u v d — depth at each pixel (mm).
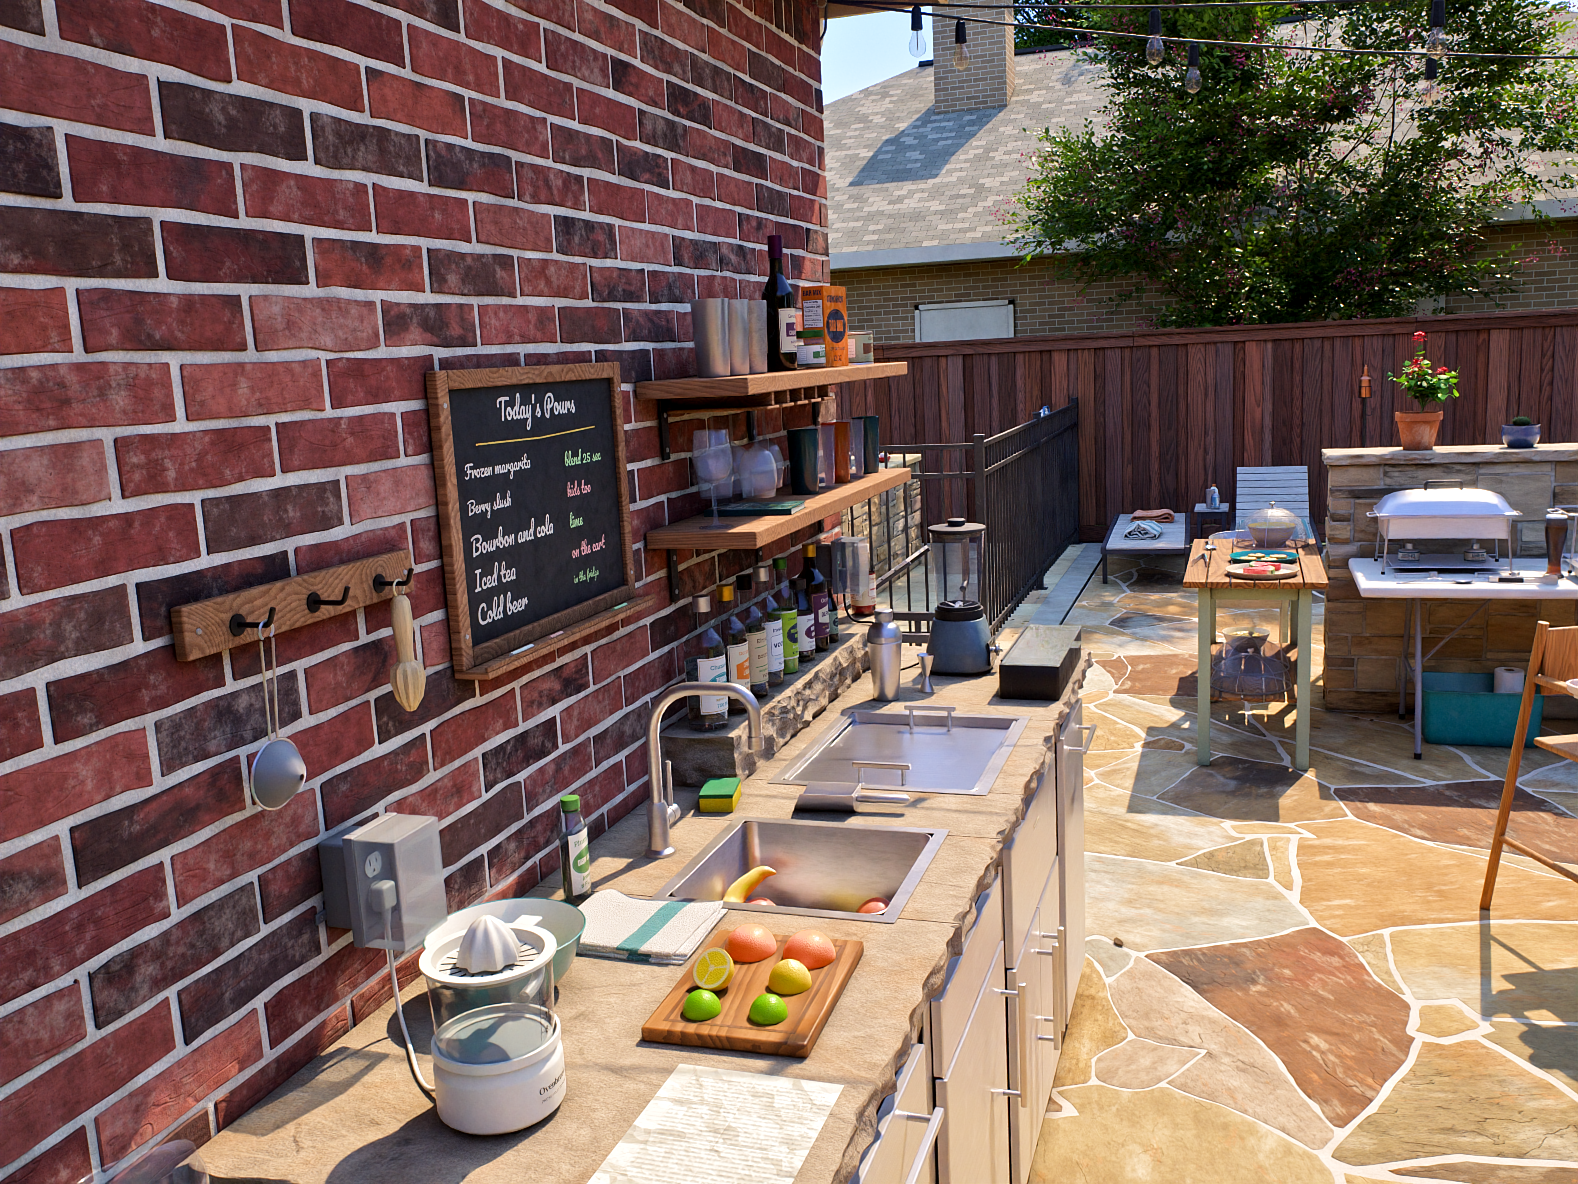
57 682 1334
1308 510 10535
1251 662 6168
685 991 1793
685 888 2226
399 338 1870
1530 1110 3101
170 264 1471
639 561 2614
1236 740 6011
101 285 1385
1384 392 11065
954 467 12295
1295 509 10574
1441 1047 3388
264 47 1608
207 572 1527
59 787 1338
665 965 1918
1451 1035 3446
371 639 1819
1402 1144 2996
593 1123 1529
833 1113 1525
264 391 1610
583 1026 1754
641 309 2615
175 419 1480
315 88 1697
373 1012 1826
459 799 2023
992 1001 2340
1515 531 5995
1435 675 6062
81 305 1358
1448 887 4340
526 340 2196
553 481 2258
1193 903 4317
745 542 2565
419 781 1928
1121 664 7509
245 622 1536
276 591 1604
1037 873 2866
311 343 1690
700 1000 1718
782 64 3393
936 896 2111
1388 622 6229
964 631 3484
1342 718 6265
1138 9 12883
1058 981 2839
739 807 2573
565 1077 1631
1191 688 6928
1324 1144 3012
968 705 3217
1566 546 5939
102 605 1388
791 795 2628
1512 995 3629
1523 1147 2963
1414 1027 3495
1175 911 4264
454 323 1999
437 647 1962
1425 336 10892
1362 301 12455
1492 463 5973
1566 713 6058
